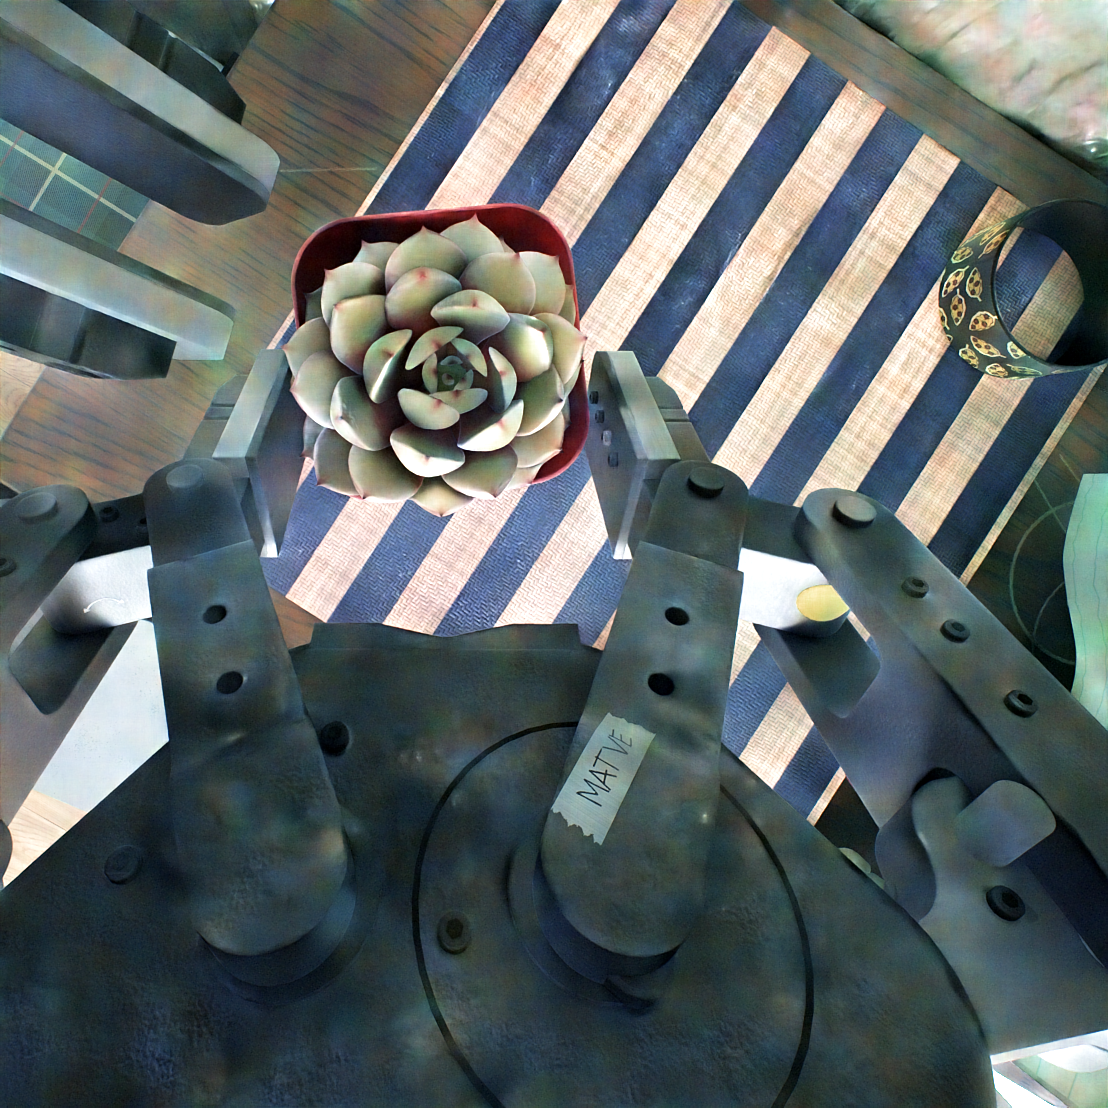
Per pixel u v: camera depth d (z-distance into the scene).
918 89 0.269
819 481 0.267
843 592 0.083
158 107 0.077
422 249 0.115
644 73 0.262
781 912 0.054
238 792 0.052
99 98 0.073
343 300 0.111
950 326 0.264
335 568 0.258
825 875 0.056
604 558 0.263
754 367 0.265
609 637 0.067
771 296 0.265
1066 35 0.250
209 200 0.093
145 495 0.091
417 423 0.115
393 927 0.053
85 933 0.052
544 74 0.260
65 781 0.801
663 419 0.116
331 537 0.258
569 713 0.067
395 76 0.260
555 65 0.261
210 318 0.084
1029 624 0.273
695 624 0.069
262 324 0.258
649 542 0.085
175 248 0.256
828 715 0.088
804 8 0.267
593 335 0.262
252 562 0.075
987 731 0.065
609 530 0.117
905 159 0.267
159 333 0.083
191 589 0.072
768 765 0.267
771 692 0.267
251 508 0.104
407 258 0.116
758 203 0.265
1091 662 0.239
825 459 0.267
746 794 0.061
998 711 0.067
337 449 0.123
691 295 0.264
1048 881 0.060
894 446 0.268
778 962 0.051
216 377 0.257
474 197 0.260
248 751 0.056
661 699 0.062
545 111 0.261
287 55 0.258
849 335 0.267
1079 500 0.262
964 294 0.255
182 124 0.079
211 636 0.067
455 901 0.054
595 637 0.263
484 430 0.111
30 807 1.045
